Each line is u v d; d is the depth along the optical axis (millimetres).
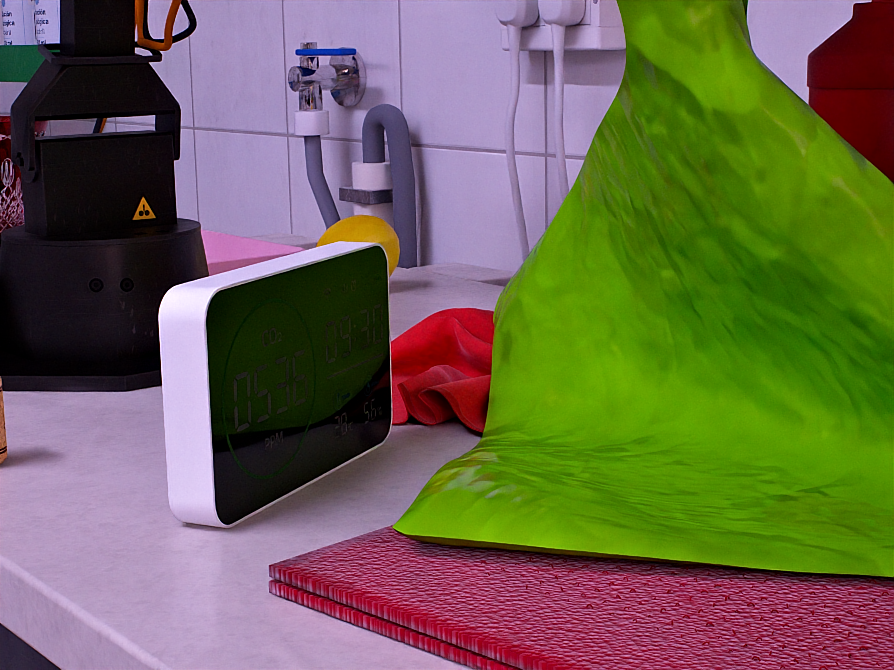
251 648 510
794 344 662
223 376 624
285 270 664
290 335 671
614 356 752
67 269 916
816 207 608
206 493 623
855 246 605
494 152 1303
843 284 614
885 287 603
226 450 630
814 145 607
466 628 495
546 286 782
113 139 951
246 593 561
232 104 1645
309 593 545
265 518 648
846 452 651
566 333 771
